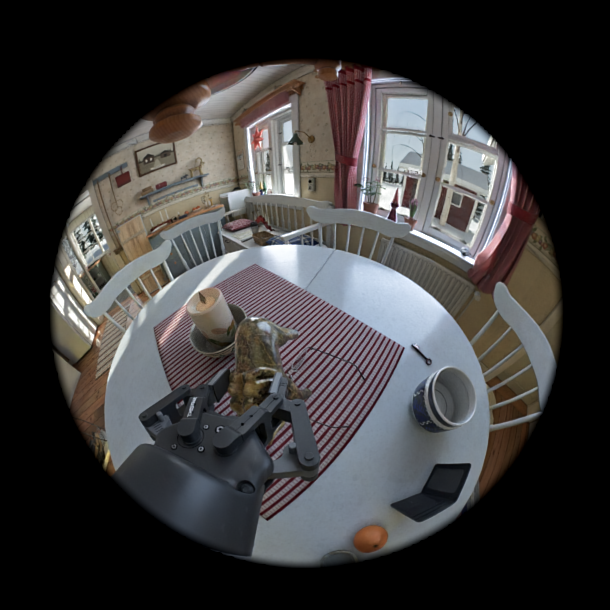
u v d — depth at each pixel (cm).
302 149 108.8
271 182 173.5
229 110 93.0
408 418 25.5
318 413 28.0
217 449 5.9
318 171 116.4
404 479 16.5
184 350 37.3
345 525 11.5
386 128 57.7
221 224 209.2
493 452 39.0
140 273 55.9
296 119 84.2
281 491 17.0
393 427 24.7
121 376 28.2
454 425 15.5
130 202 107.6
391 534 7.9
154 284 183.2
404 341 39.2
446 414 22.5
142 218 136.5
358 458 21.3
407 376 32.2
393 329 42.2
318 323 44.1
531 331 20.1
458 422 17.9
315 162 111.5
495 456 35.5
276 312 47.2
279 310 47.7
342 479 18.7
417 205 77.4
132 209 116.1
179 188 153.6
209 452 6.0
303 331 42.3
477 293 68.0
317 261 68.1
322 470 20.1
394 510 12.1
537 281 30.9
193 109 6.6
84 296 100.5
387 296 52.0
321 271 62.4
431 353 35.8
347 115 57.2
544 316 29.6
